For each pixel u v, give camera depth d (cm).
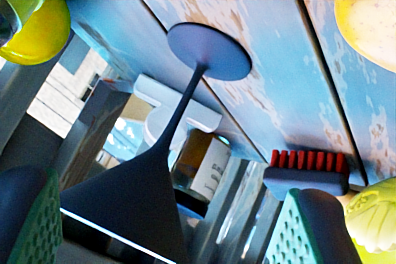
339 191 39.5
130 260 67.4
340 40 26.2
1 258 7.3
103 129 53.5
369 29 16.5
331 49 27.4
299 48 28.9
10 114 43.0
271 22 27.6
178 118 32.4
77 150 50.9
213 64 33.7
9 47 33.0
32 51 33.7
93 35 41.4
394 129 32.9
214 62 33.4
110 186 27.2
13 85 42.8
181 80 42.2
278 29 28.0
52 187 9.4
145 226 25.6
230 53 32.2
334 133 38.1
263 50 31.0
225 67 33.8
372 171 41.9
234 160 83.8
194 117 44.4
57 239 10.2
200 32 31.5
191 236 80.0
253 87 36.9
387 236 21.9
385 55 16.9
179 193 48.8
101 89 51.8
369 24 16.4
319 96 33.4
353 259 8.4
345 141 38.6
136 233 24.9
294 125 40.3
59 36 34.5
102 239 58.6
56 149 52.7
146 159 30.1
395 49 16.3
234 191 83.0
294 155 43.3
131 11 34.1
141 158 30.2
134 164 29.5
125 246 65.9
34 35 32.8
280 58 31.0
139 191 27.4
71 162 50.4
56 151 52.7
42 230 8.8
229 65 33.5
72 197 26.4
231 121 46.3
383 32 16.1
